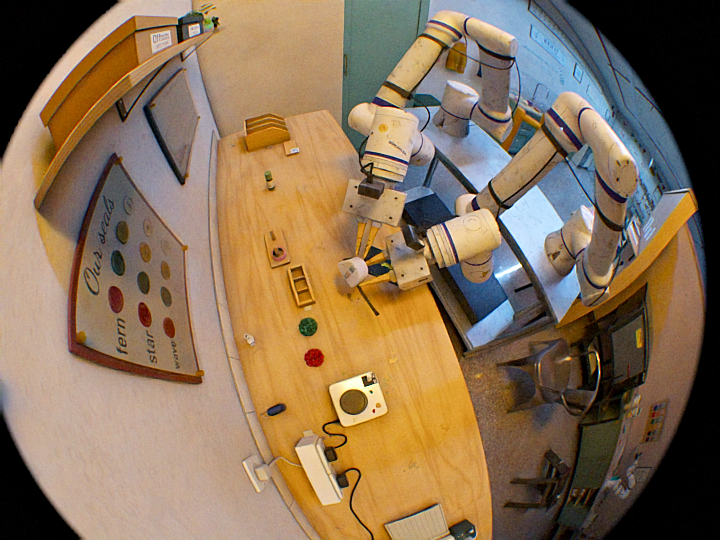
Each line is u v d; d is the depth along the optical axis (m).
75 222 0.130
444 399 0.645
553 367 1.075
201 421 0.346
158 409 0.242
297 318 0.724
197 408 0.355
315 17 0.543
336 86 1.068
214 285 0.672
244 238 0.813
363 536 0.463
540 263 0.766
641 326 0.441
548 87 1.392
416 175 2.096
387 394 0.654
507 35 0.170
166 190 0.442
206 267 0.648
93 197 0.161
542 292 0.745
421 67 0.451
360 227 0.601
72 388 0.082
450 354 0.691
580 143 0.228
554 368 1.071
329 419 0.628
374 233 0.597
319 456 0.490
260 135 0.906
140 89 0.207
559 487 0.544
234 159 0.958
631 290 0.832
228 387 0.537
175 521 0.103
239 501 0.290
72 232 0.126
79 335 0.114
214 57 0.600
